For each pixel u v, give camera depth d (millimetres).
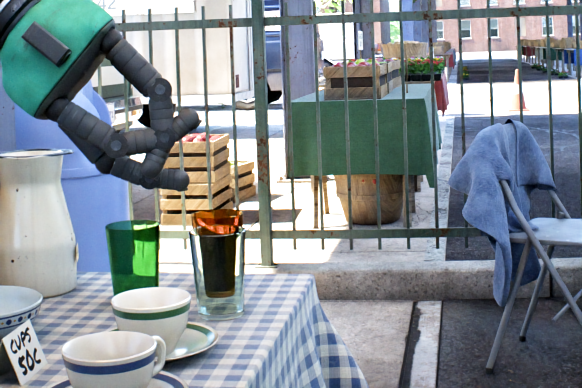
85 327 1040
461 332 3333
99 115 2946
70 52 617
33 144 2559
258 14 3959
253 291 1196
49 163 1189
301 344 1144
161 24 4026
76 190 2595
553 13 3840
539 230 2955
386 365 3012
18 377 843
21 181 1171
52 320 1067
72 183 2590
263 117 3948
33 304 977
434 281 3799
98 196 2643
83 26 627
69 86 625
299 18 3958
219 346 969
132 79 637
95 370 743
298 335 1135
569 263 3783
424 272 3805
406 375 2906
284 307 1117
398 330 3395
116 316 921
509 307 2855
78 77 628
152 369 784
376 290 3825
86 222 2609
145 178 661
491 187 2811
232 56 3994
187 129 638
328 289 3847
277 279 1258
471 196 2820
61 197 1209
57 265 1176
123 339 824
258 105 3951
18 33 620
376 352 3150
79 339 806
